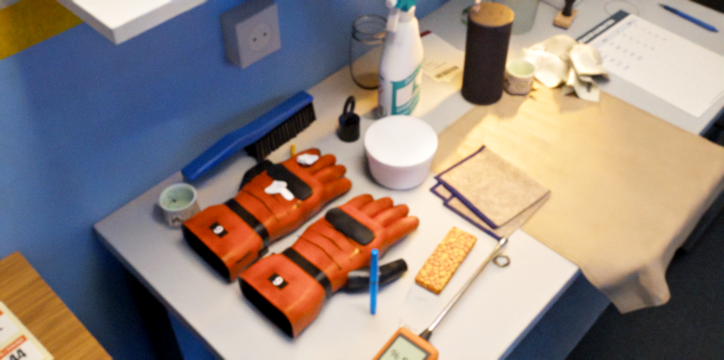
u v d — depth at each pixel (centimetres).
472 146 120.5
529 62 129.9
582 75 129.3
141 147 108.0
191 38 104.6
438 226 107.9
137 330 130.3
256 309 97.2
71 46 90.2
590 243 105.2
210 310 97.1
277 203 104.2
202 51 107.5
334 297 98.6
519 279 100.8
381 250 100.3
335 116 126.4
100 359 87.3
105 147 102.7
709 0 159.9
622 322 197.8
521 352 167.8
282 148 120.4
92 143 100.6
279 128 118.3
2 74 85.0
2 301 93.4
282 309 90.3
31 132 92.1
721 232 221.2
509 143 121.0
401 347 89.6
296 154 113.8
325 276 94.7
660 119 125.6
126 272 114.2
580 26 146.8
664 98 129.3
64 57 90.2
